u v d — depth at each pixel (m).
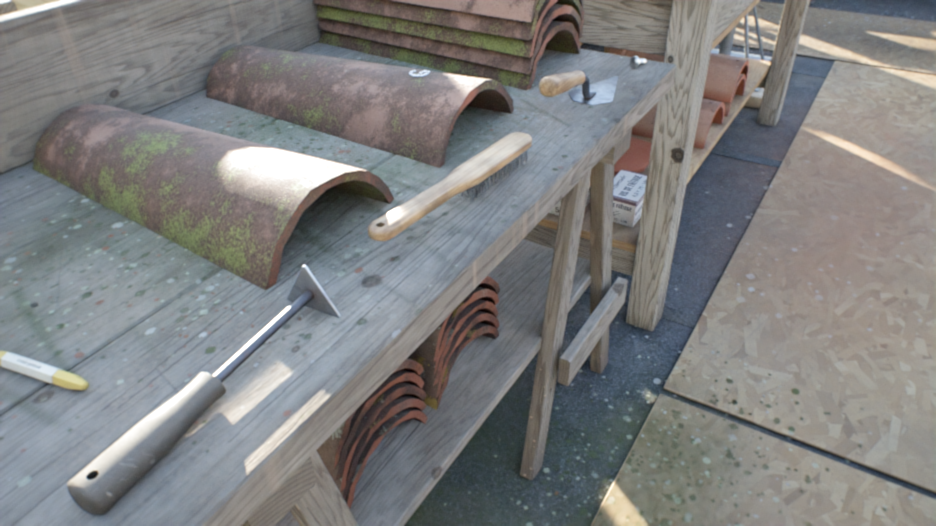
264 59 1.017
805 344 1.603
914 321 1.661
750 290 1.772
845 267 1.845
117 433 0.511
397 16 1.118
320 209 0.769
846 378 1.512
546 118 0.957
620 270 1.639
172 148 0.762
